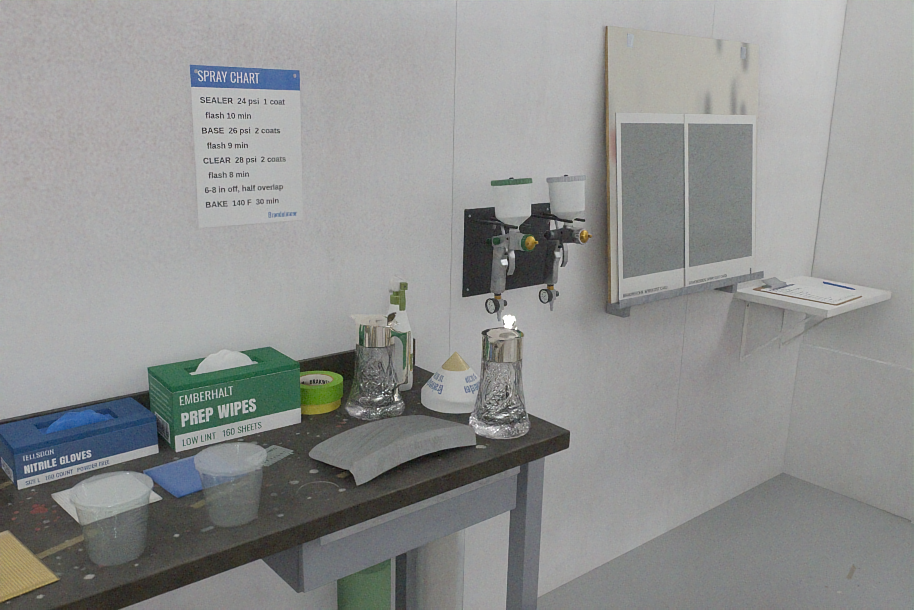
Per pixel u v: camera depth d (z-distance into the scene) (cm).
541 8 213.4
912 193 304.5
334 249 187.5
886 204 312.2
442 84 197.8
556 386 248.2
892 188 309.8
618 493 281.1
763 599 265.4
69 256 150.8
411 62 190.7
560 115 225.9
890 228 312.3
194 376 155.2
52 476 139.8
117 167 153.1
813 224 332.0
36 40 140.3
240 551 122.1
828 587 273.1
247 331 177.4
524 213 201.2
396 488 140.3
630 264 246.2
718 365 306.5
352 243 190.3
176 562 116.3
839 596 268.1
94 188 151.3
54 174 146.4
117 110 151.1
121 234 156.1
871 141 313.3
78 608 107.7
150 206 158.5
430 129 198.2
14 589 108.2
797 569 283.4
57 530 124.0
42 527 124.8
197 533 124.2
